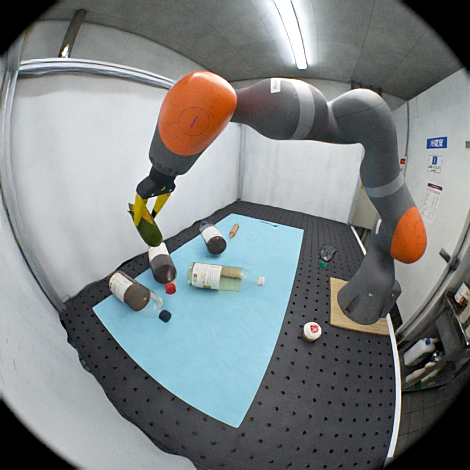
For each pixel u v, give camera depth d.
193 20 0.624
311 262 0.852
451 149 0.291
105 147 0.529
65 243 0.459
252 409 0.247
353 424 0.130
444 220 0.435
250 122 0.300
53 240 0.403
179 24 0.652
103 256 0.632
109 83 0.403
